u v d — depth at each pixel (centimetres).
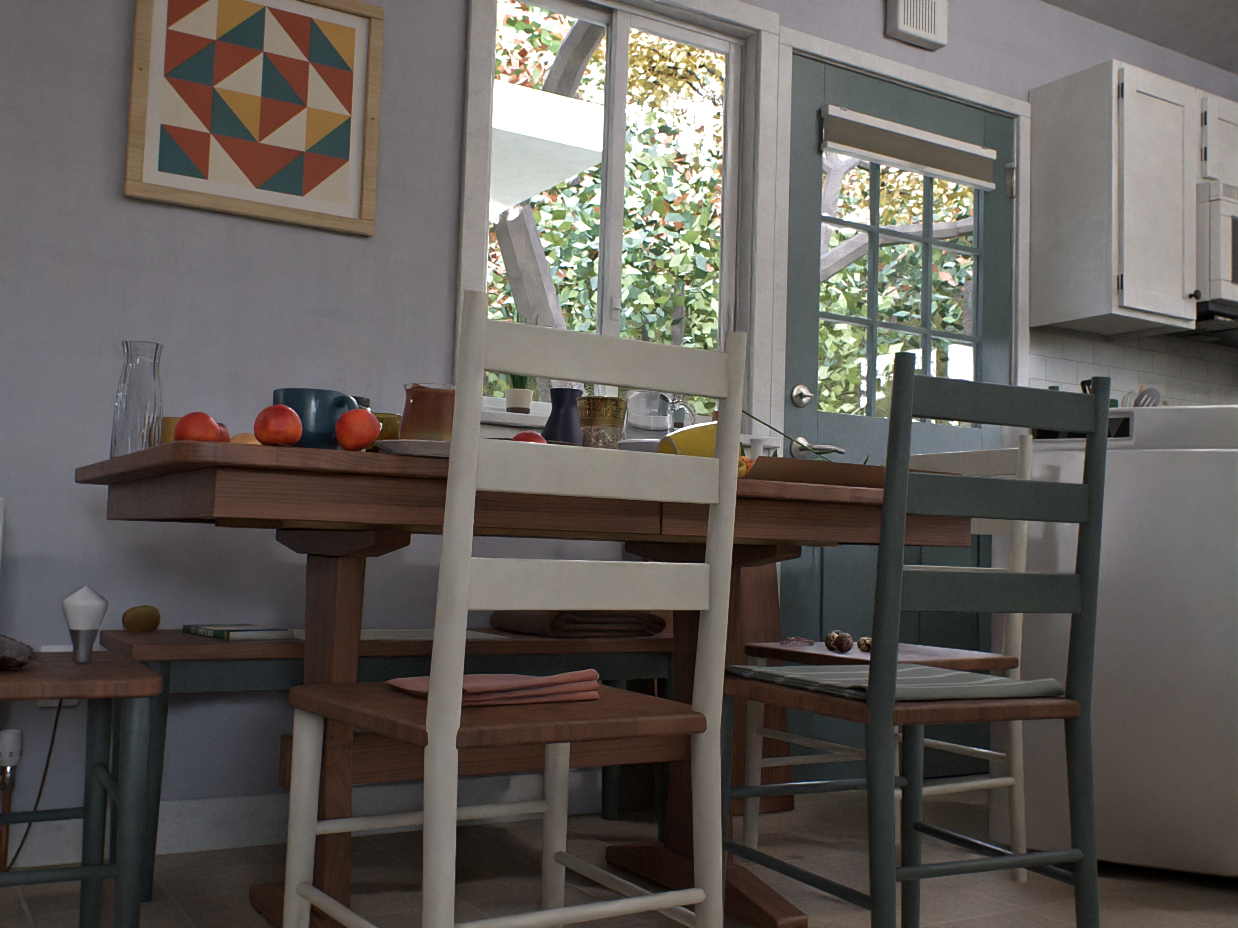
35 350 240.6
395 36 282.2
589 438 210.3
